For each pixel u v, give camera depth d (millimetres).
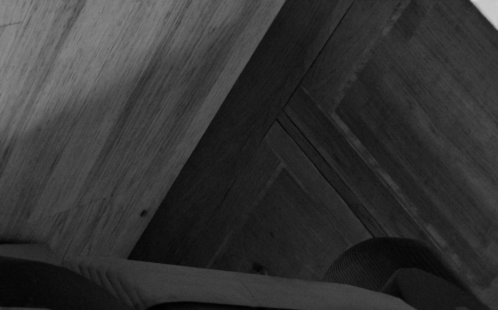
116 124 2030
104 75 1886
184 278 99
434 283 138
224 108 2211
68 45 1760
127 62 1899
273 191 2178
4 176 1931
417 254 208
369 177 2019
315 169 2093
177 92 2076
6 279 81
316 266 2147
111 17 1774
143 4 1801
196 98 2136
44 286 83
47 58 1752
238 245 2264
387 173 2004
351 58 1990
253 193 2202
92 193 2168
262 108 2151
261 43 2119
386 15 1926
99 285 88
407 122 1948
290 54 2081
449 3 1846
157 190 2326
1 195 1971
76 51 1785
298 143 2107
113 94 1948
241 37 2067
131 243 2441
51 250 2159
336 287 122
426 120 1923
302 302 108
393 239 212
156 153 2204
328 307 110
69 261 96
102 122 1995
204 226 2306
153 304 91
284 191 2157
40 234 2163
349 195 2057
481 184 1881
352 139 2030
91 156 2060
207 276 102
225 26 2004
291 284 113
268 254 2214
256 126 2169
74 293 85
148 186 2288
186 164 2308
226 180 2241
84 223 2240
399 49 1928
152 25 1862
